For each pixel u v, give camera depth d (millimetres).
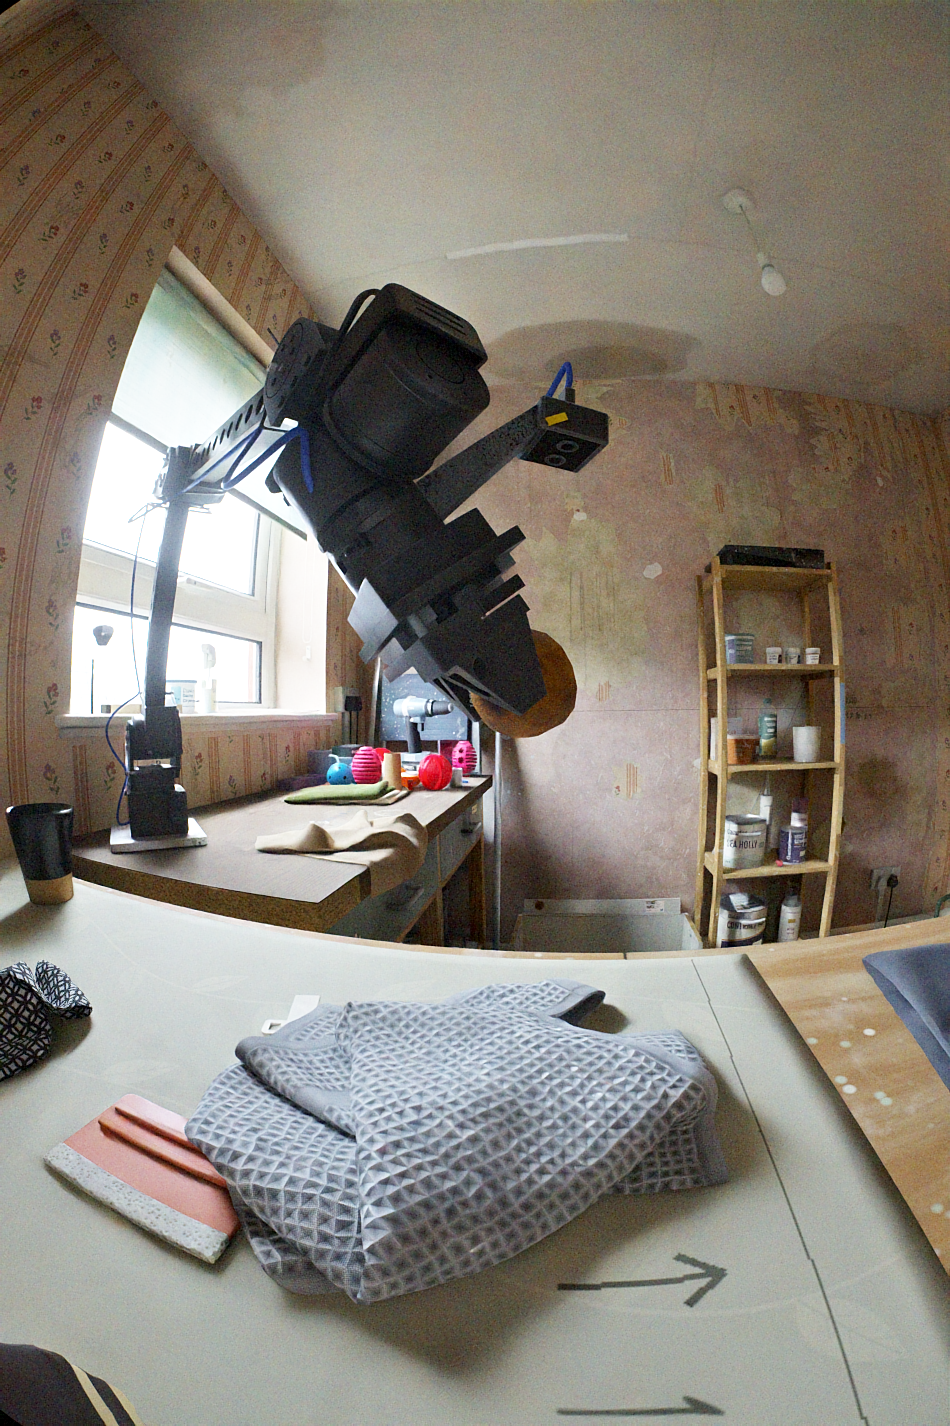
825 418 1735
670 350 1627
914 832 1690
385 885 674
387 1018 246
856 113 405
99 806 729
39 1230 66
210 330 968
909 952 280
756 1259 98
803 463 1757
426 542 212
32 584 575
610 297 1361
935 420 1639
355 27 340
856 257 920
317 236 1021
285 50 361
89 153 328
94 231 459
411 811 1034
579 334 1579
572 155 780
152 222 586
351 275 1217
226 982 315
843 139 508
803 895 1718
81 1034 208
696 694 1829
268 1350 59
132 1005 257
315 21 297
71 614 666
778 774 1784
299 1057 223
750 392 1781
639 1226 128
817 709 1761
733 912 1574
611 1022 287
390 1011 252
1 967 244
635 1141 158
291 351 226
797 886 1673
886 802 1714
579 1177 143
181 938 376
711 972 339
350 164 772
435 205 961
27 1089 142
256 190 788
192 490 500
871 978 282
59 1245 65
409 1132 152
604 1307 90
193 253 746
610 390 1865
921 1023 206
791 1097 188
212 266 826
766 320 1351
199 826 818
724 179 781
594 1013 300
